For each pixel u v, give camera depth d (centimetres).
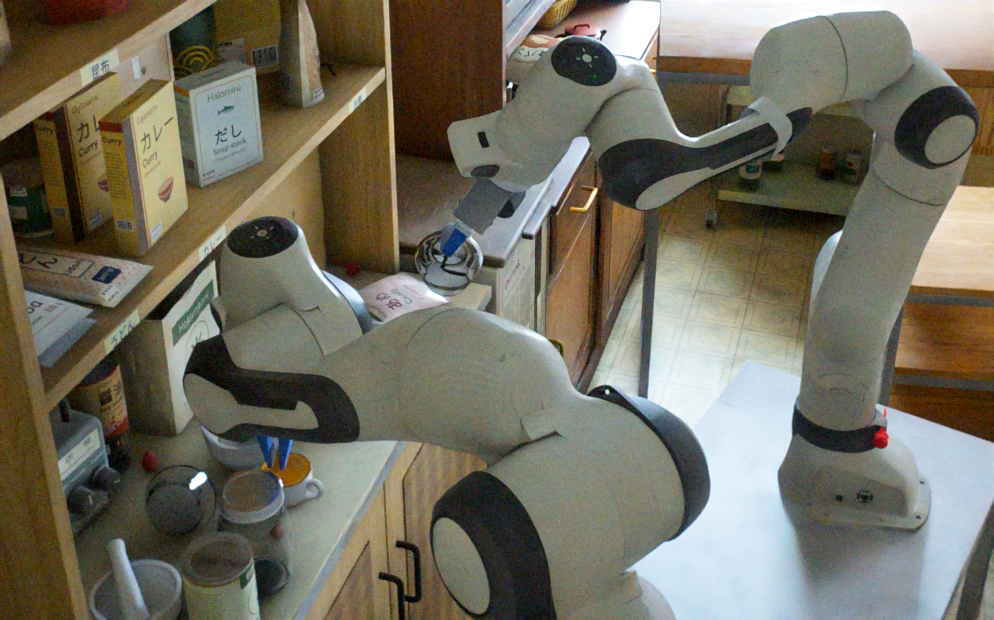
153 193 143.1
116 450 162.3
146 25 127.9
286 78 178.2
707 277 371.5
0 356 115.4
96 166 145.8
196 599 135.0
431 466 189.8
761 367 218.7
